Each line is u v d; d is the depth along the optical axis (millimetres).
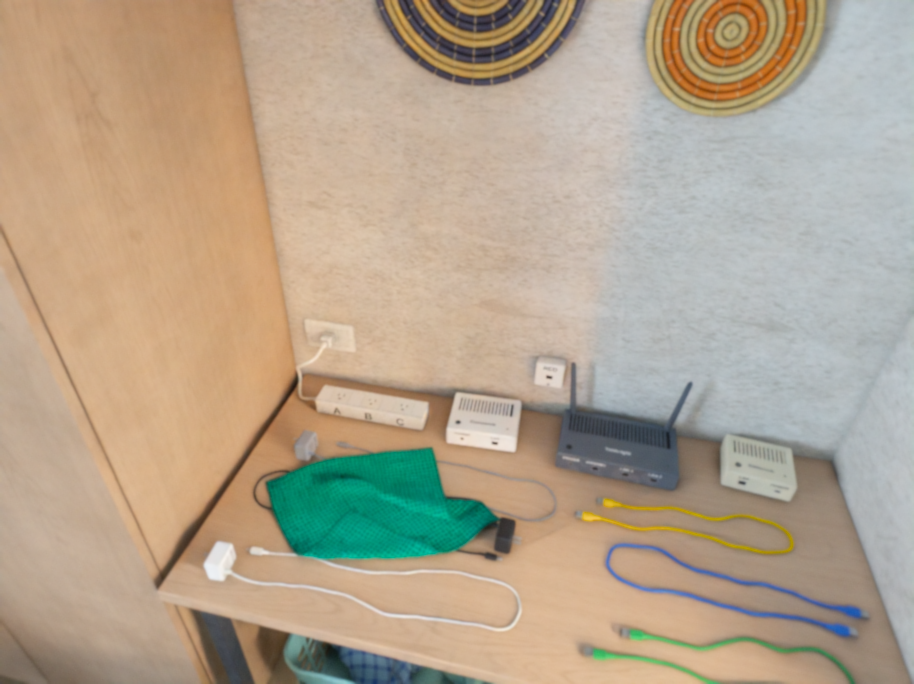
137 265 888
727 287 1114
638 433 1271
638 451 1230
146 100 857
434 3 942
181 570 1048
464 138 1067
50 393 795
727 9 862
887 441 1082
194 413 1085
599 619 989
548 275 1184
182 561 1063
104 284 830
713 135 972
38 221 714
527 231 1141
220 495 1215
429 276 1248
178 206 959
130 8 804
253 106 1122
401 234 1206
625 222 1088
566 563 1072
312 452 1244
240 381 1227
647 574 1057
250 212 1171
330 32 1015
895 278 1036
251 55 1068
